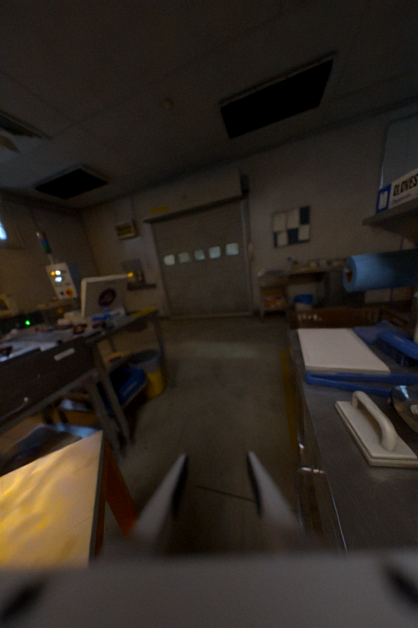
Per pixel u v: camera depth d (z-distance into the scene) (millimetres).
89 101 1837
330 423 357
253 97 1985
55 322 3813
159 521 65
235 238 3571
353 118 2629
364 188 2861
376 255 621
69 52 1431
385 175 2749
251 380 1833
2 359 721
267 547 760
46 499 288
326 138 2796
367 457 282
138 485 1056
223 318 4086
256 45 1570
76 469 328
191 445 1249
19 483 318
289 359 2102
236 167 3236
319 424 358
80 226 4427
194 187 3233
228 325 3572
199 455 1174
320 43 1627
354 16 1471
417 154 2591
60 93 1722
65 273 1767
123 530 446
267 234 3444
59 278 1807
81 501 278
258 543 774
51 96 1736
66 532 245
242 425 1344
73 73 1576
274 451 1131
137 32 1373
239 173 2980
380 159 2709
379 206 577
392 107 2498
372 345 605
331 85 2062
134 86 1758
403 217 562
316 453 332
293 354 624
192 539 814
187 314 4436
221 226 3571
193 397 1713
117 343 3486
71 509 270
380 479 262
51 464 344
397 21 1548
